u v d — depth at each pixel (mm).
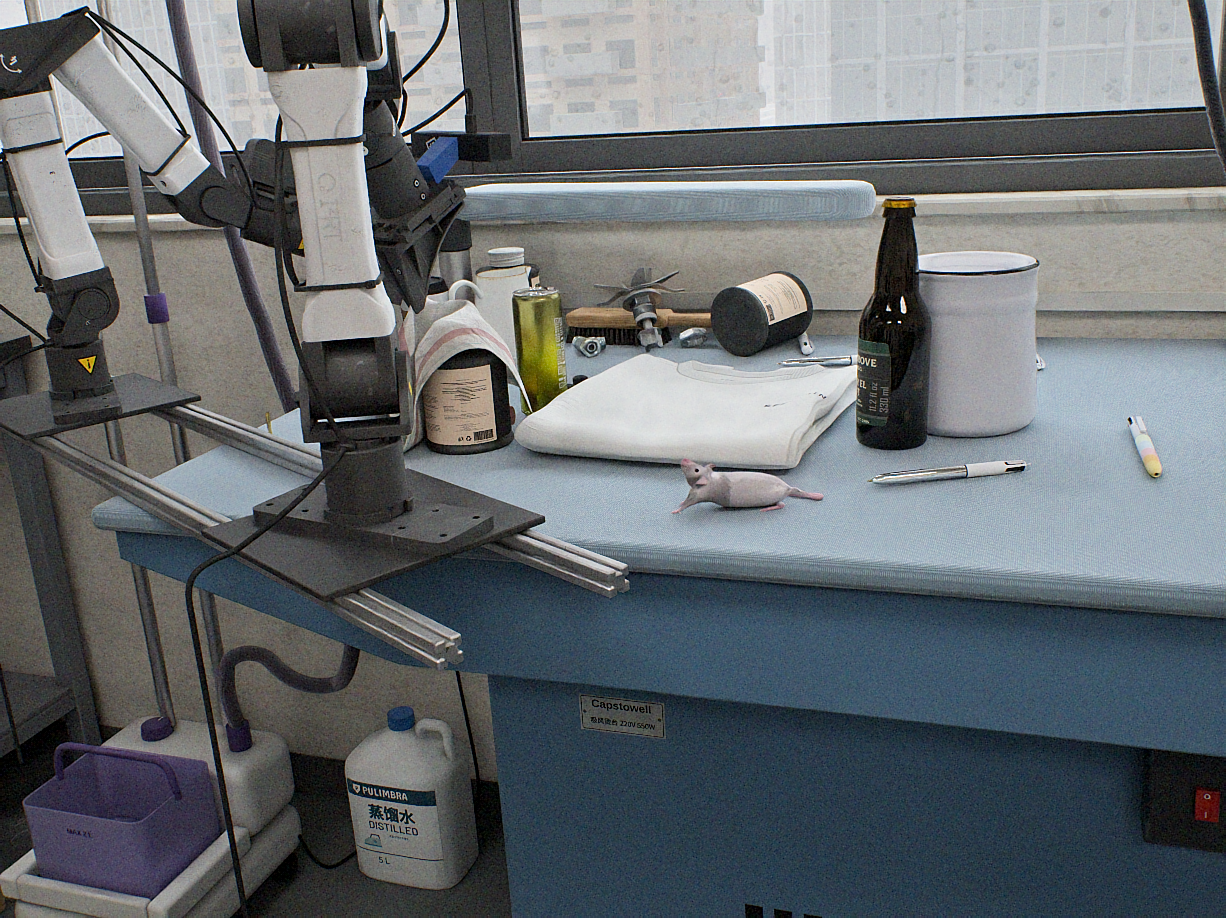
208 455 1273
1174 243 1505
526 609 1032
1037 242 1556
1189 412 1206
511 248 1712
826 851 1195
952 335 1140
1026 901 1140
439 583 1054
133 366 2093
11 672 2360
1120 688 885
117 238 2023
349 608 855
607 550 968
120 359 2098
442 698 2092
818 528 971
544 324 1299
